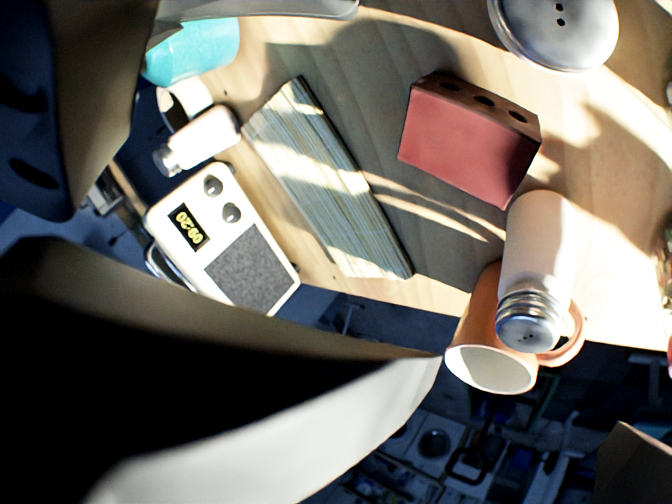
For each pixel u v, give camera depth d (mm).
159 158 254
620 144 91
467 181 142
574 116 106
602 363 1003
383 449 3218
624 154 92
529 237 132
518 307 112
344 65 183
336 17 101
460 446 2754
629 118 77
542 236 126
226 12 100
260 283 421
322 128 232
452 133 128
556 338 101
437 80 133
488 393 1458
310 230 384
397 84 171
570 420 1408
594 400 1185
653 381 592
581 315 140
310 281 505
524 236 136
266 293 430
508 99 130
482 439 677
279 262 443
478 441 678
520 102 126
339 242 342
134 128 1030
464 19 110
